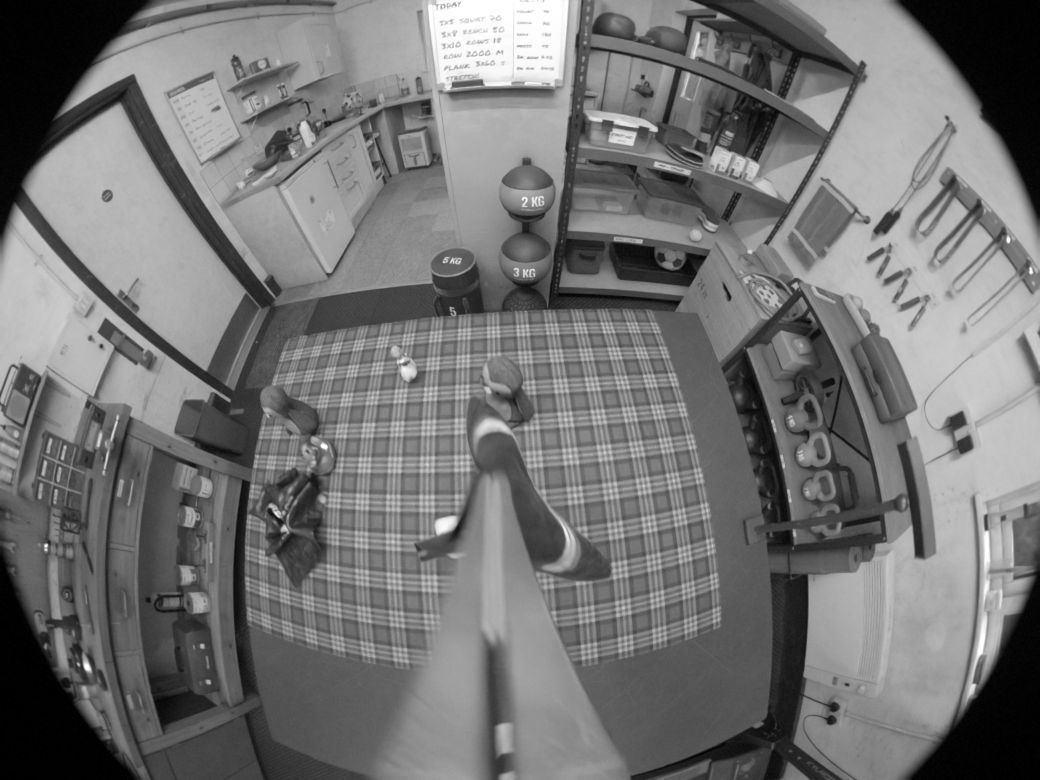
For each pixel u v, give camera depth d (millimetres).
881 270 494
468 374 659
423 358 677
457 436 596
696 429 606
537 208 808
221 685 452
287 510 437
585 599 458
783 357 867
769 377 952
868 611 391
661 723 315
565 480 559
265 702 269
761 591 431
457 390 641
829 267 782
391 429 599
